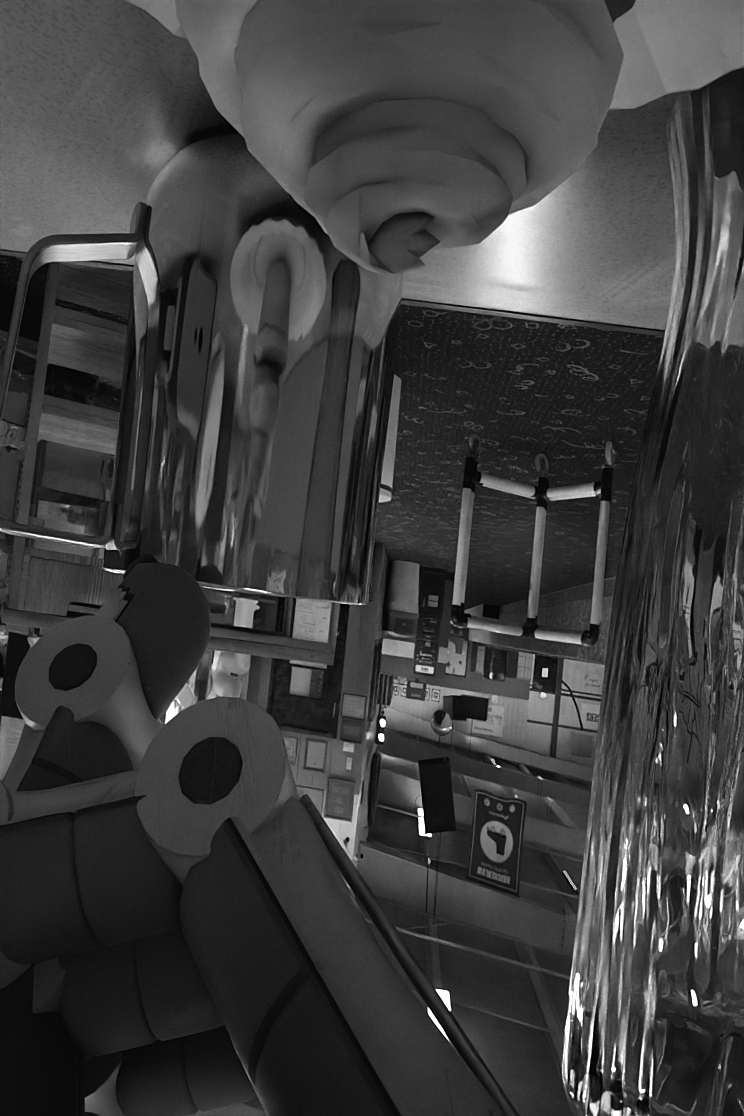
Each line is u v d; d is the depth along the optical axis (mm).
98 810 119
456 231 110
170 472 229
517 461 4646
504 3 85
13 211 328
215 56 103
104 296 2766
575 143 104
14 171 295
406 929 10704
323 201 104
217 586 307
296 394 230
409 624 12585
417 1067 95
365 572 255
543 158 104
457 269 320
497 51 89
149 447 234
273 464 228
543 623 15057
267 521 227
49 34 217
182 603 191
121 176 287
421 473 5423
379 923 115
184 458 228
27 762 166
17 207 324
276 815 118
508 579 13079
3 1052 128
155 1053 158
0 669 7833
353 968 104
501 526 7307
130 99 241
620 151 230
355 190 99
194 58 218
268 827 116
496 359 3029
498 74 90
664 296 316
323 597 236
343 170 98
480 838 12137
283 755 121
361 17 87
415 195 99
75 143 270
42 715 169
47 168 289
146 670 182
